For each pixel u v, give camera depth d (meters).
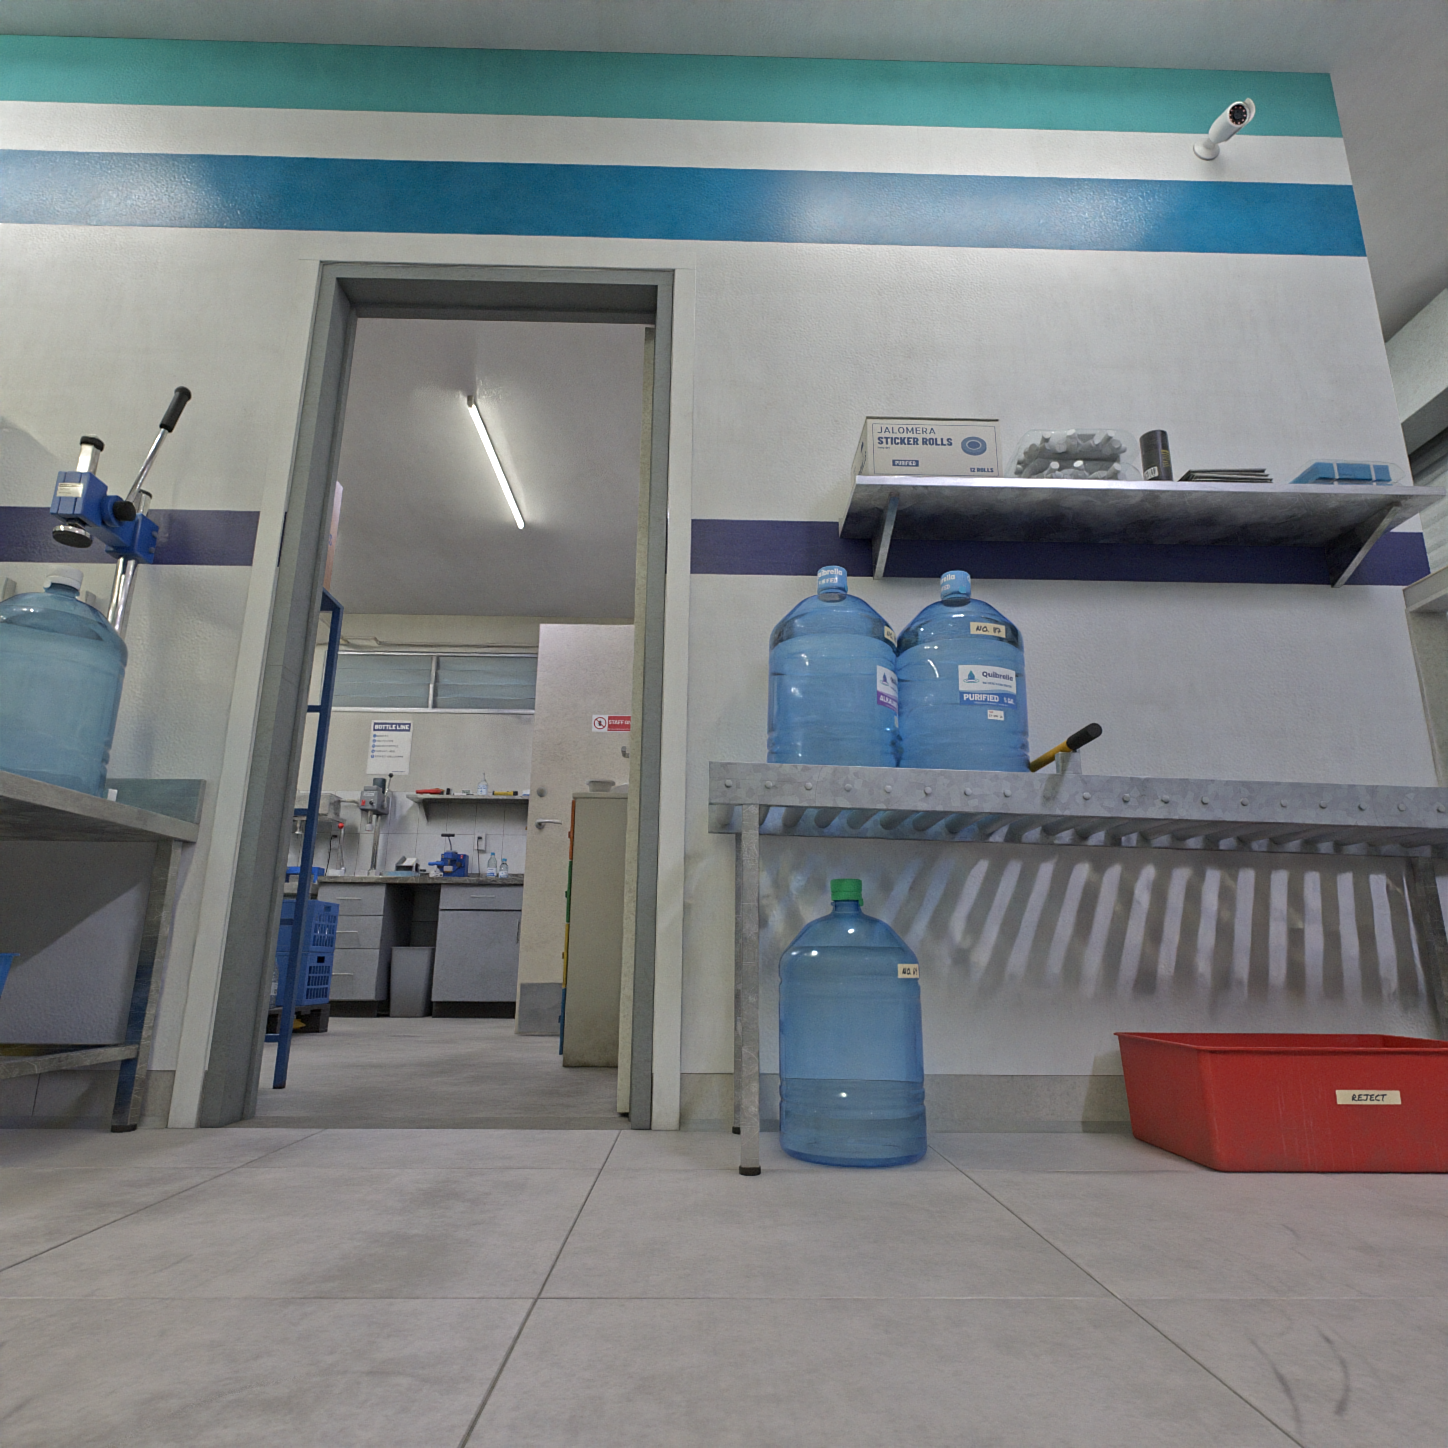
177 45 2.540
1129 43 2.536
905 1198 1.328
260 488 2.206
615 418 4.298
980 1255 1.069
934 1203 1.301
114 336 2.302
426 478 4.846
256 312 2.330
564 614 6.718
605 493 4.987
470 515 5.242
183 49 2.537
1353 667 2.156
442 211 2.421
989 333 2.366
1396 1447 0.646
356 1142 1.706
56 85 2.496
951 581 1.918
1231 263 2.440
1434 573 2.110
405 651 6.670
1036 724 2.102
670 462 2.238
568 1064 2.980
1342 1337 0.839
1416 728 2.121
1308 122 2.567
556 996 4.279
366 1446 0.637
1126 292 2.408
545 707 4.634
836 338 2.351
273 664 2.091
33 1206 1.247
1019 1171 1.509
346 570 5.992
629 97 2.532
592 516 5.243
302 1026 4.300
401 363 3.915
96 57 2.524
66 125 2.464
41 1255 1.042
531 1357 0.783
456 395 4.133
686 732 2.066
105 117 2.473
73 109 2.477
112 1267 1.003
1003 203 2.473
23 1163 1.510
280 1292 0.932
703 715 2.088
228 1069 1.877
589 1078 2.685
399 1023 5.020
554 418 4.303
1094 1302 0.922
